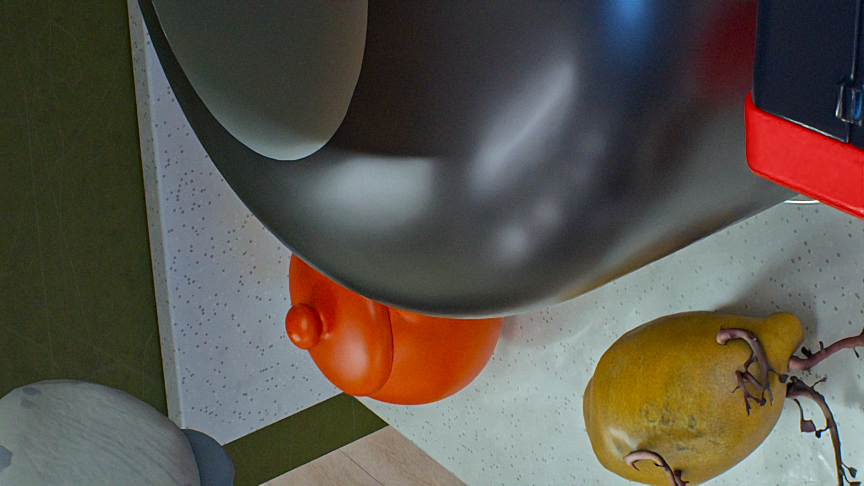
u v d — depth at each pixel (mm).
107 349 720
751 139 267
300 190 421
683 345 513
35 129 663
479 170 375
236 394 750
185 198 698
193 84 450
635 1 351
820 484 551
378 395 653
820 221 519
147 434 84
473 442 720
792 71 256
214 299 725
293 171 419
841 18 245
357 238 414
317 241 431
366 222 407
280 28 402
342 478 2793
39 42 651
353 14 376
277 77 410
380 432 2644
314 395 780
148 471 82
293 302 664
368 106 384
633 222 391
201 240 711
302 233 435
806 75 253
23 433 80
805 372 543
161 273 710
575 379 648
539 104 361
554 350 654
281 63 406
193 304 719
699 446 513
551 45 354
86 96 672
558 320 646
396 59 371
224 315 732
